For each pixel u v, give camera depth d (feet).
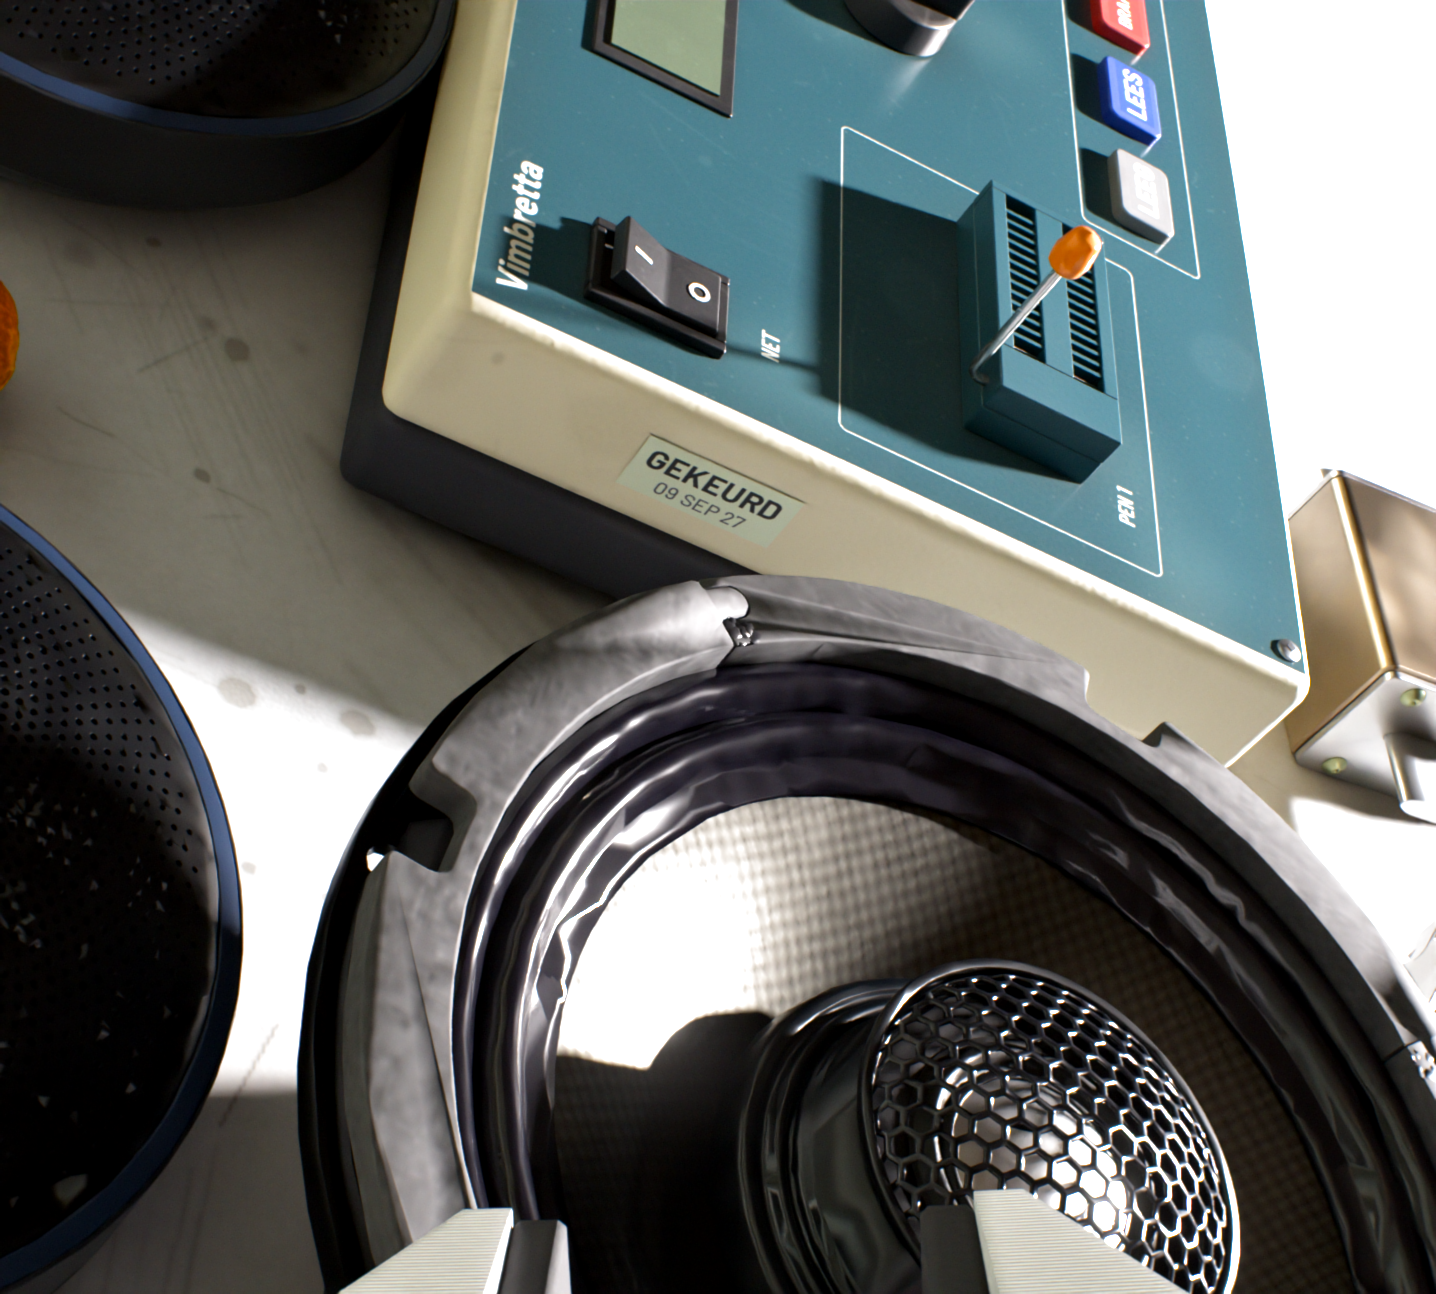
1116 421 1.427
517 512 1.374
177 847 1.079
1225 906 1.167
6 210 1.379
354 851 0.948
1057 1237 0.313
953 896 1.121
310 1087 0.887
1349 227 2.123
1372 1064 1.147
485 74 1.393
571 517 1.375
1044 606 1.404
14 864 1.015
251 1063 1.165
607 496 1.359
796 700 1.100
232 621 1.302
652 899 1.025
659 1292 0.940
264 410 1.393
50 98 1.305
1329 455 1.906
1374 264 2.109
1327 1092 1.134
